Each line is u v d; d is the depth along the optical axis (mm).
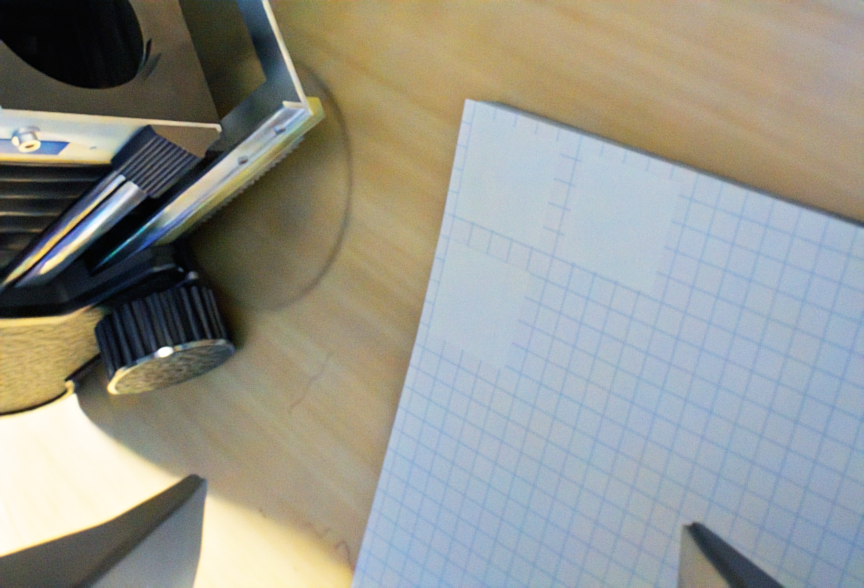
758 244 204
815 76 205
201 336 289
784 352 199
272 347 299
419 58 270
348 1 287
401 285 270
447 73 264
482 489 243
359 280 279
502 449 240
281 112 249
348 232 283
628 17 232
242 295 308
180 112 256
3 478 388
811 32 206
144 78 257
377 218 277
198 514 165
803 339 197
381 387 272
